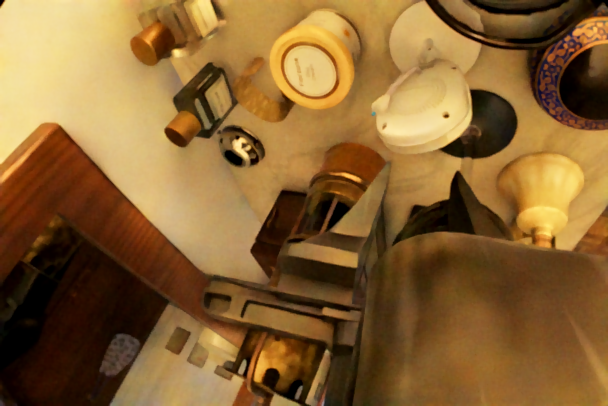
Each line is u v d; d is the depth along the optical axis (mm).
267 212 575
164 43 241
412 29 228
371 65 276
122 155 349
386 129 194
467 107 178
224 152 422
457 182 152
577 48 168
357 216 136
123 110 338
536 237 263
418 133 179
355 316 108
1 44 210
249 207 617
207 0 260
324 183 335
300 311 123
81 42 277
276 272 293
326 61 234
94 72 298
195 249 495
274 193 512
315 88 258
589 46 162
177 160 428
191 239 482
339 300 115
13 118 237
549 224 262
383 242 473
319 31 218
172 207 435
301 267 114
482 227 129
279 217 452
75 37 271
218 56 330
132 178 367
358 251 108
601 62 162
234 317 123
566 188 266
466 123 178
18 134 244
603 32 152
